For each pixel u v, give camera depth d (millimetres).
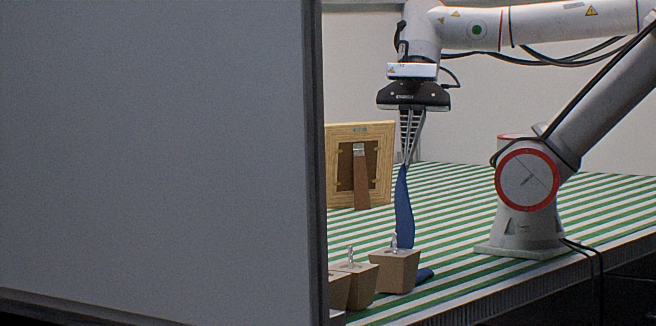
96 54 1883
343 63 3544
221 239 1749
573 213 2735
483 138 3664
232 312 1751
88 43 1893
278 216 1671
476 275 2105
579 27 2213
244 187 1708
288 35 1623
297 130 1631
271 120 1660
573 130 2091
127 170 1866
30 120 2011
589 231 2502
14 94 2032
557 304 4066
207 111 1739
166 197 1816
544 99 3514
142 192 1849
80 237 1960
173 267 1823
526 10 2235
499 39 2140
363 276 1844
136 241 1871
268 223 1685
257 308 1718
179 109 1776
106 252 1921
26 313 2106
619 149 3379
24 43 1999
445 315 1878
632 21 2194
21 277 2077
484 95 3645
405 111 2101
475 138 3683
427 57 2122
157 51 1793
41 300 2057
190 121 1764
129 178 1865
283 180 1658
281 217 1668
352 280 1837
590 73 3410
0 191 2089
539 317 4117
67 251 1986
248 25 1668
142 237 1861
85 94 1911
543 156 2091
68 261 1987
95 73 1890
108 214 1908
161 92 1797
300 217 1645
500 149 2273
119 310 1926
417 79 2082
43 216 2017
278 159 1660
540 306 4110
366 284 1858
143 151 1838
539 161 2094
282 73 1637
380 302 1923
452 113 3727
